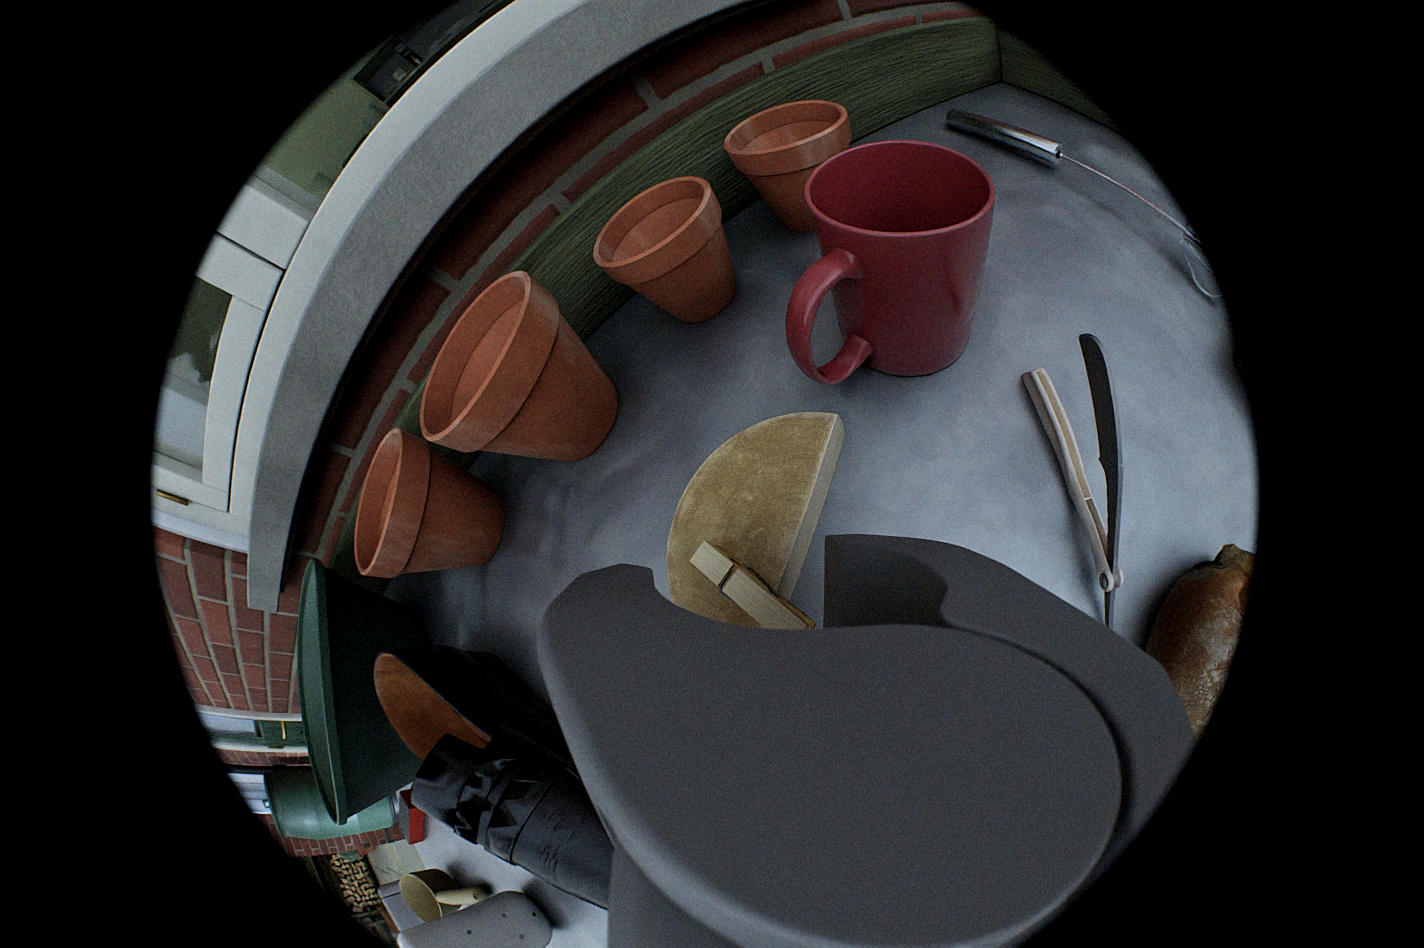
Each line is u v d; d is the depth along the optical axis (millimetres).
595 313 302
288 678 474
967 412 160
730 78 185
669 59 158
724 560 154
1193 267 77
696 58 163
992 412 153
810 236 235
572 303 283
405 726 191
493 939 122
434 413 213
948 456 160
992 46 132
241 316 136
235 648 309
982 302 166
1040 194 152
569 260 250
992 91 183
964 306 127
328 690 175
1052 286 144
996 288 162
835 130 149
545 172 202
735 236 270
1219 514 70
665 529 224
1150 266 103
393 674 212
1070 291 138
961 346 157
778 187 195
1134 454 109
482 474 345
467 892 195
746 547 167
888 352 165
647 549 226
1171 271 92
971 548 145
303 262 155
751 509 172
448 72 114
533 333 172
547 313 182
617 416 269
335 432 257
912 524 161
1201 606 55
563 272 256
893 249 104
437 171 135
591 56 118
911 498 164
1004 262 162
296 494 226
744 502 175
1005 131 153
